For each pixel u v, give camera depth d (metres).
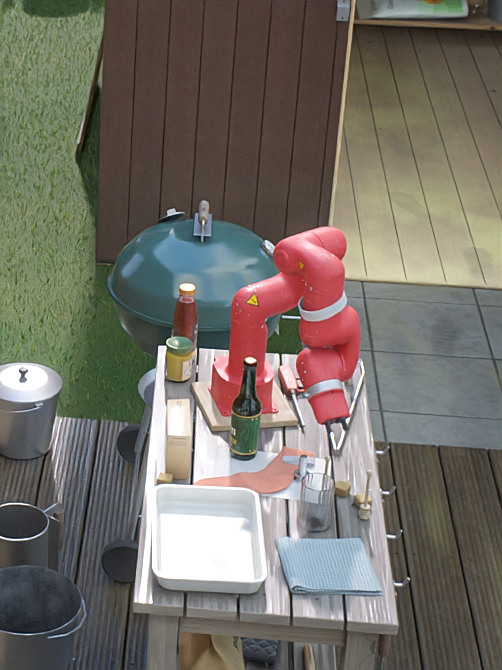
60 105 7.814
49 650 3.879
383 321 5.830
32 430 4.924
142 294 4.198
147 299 4.189
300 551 3.142
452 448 5.062
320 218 6.031
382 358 5.585
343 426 3.363
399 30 8.931
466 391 5.386
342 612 2.984
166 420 3.431
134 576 4.414
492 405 5.306
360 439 3.524
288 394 3.684
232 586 3.016
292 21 5.725
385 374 5.485
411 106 7.842
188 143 5.969
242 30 5.762
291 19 5.722
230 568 3.096
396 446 5.070
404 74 8.266
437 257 6.313
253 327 3.511
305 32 5.736
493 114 7.754
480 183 6.986
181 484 3.359
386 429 5.166
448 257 6.313
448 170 7.114
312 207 6.016
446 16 8.600
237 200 6.042
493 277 6.158
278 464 3.424
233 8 5.732
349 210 6.712
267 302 3.506
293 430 3.555
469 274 6.179
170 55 5.834
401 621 4.292
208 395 3.658
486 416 5.242
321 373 3.363
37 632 4.118
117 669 4.106
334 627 2.972
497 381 5.450
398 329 5.776
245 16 5.739
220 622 3.048
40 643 3.854
